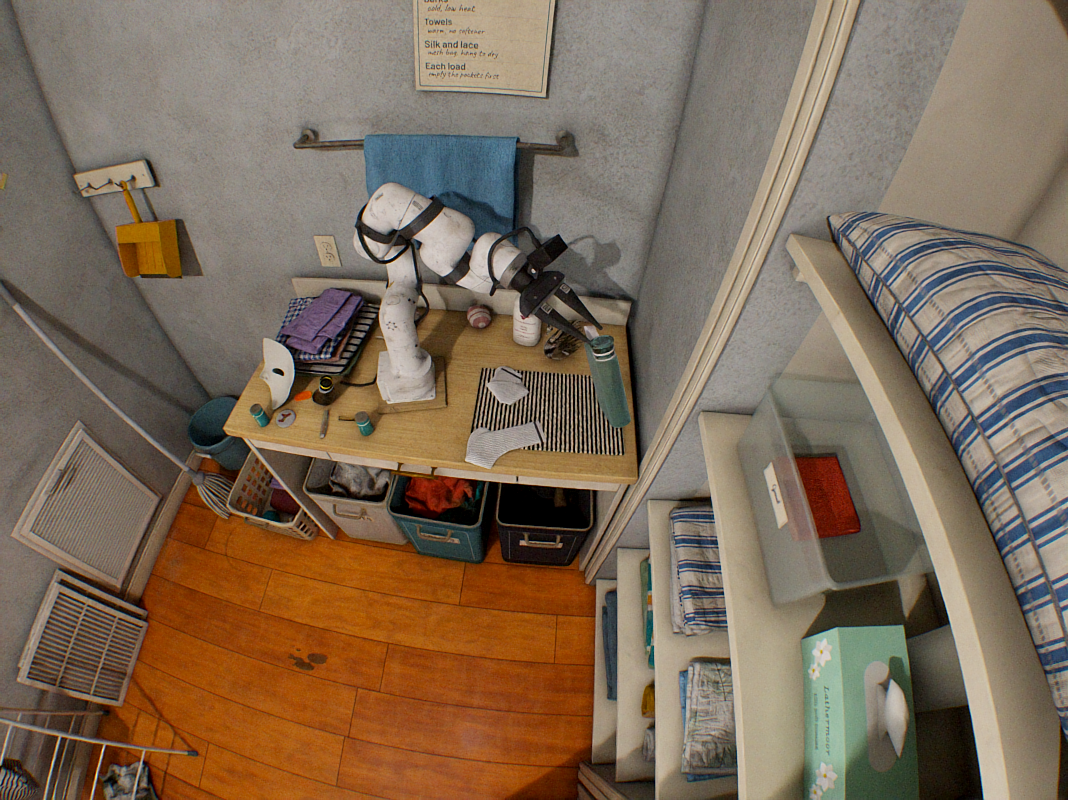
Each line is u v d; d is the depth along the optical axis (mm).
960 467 251
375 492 1472
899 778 277
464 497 1474
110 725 950
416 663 1388
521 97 893
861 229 347
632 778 825
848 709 343
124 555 1279
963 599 185
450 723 1252
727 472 653
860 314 369
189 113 880
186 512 1650
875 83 321
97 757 843
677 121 904
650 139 945
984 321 223
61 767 648
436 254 786
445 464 1001
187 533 1584
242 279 1331
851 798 274
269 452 1194
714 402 718
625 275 1252
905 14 262
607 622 1410
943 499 233
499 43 784
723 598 782
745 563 552
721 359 640
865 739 316
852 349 347
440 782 1104
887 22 274
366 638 1427
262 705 1183
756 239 504
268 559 1578
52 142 831
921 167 374
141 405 1442
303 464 1412
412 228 747
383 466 1104
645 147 962
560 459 1019
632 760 857
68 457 1044
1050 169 320
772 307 556
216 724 1091
